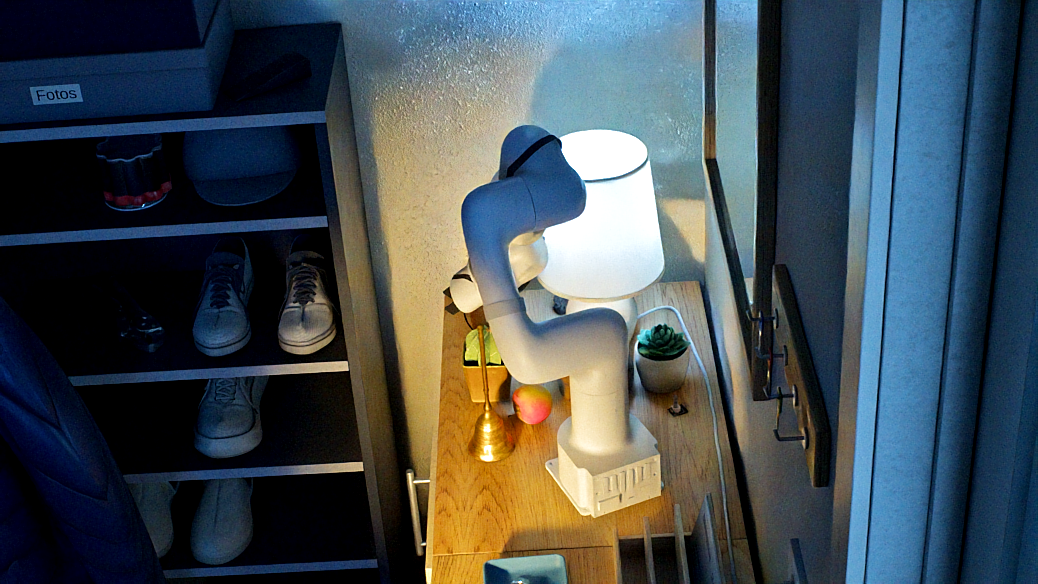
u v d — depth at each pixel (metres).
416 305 2.894
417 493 3.126
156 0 2.268
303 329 2.569
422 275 2.861
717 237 2.600
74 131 2.346
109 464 2.450
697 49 2.636
